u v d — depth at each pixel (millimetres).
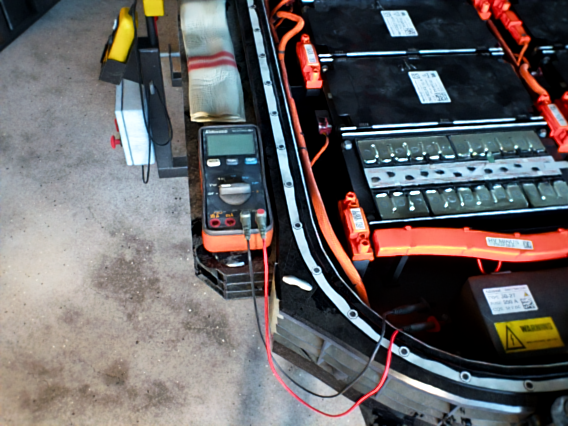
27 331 1535
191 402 1449
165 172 1754
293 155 809
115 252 1709
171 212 1816
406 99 905
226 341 1558
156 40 1380
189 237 1761
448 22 1048
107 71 1388
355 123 862
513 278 736
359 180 811
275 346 748
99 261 1685
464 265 849
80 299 1604
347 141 849
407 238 728
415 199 788
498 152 856
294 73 1099
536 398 615
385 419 716
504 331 687
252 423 1427
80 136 1992
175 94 2162
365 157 831
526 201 801
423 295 812
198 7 1040
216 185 730
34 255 1682
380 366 629
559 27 1065
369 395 701
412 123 872
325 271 689
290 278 681
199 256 727
